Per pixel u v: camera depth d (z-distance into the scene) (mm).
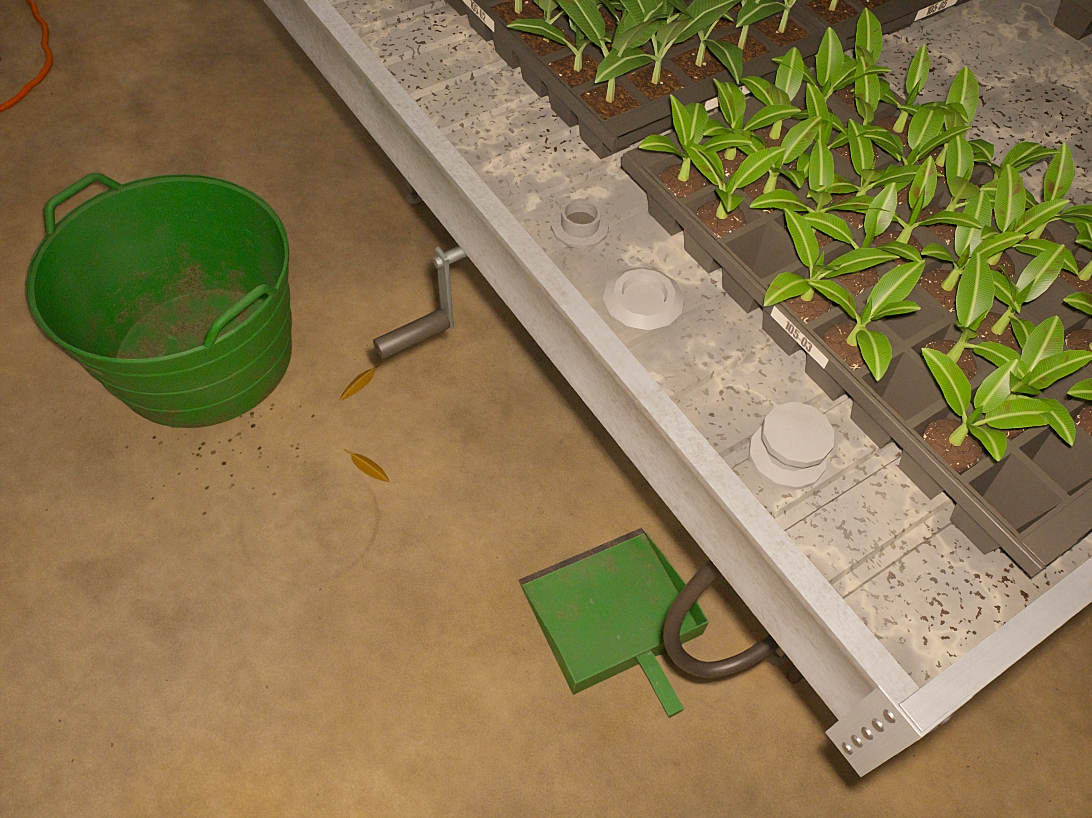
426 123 972
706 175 847
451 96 1036
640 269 891
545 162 982
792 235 784
